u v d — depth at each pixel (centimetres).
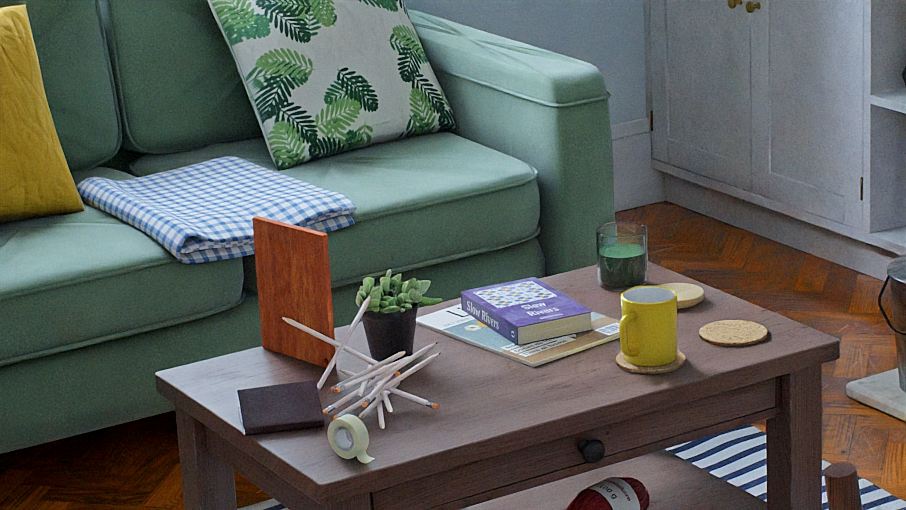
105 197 416.6
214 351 407.8
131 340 399.8
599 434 326.2
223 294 403.6
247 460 328.6
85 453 427.3
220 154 452.4
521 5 528.7
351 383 320.0
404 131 453.4
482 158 440.6
